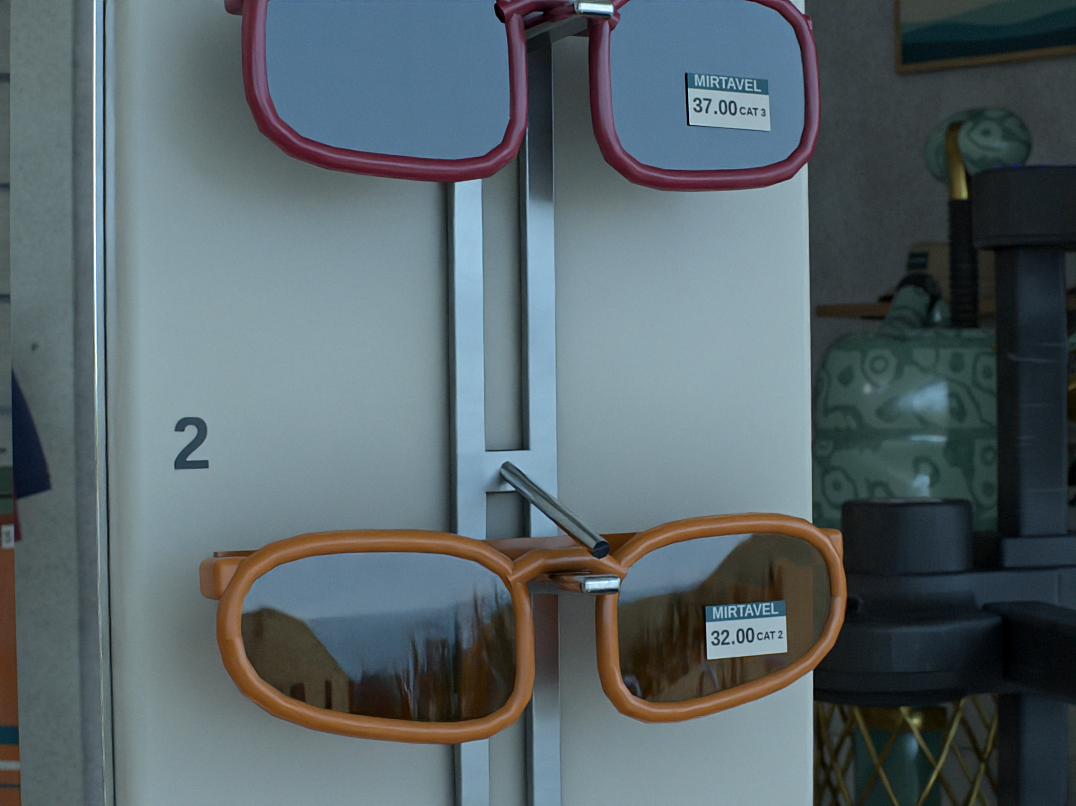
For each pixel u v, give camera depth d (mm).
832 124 4120
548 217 456
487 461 450
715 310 480
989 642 1269
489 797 450
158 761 420
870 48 4058
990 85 3885
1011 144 2937
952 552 1330
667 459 475
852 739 3025
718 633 447
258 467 430
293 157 405
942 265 3698
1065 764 1382
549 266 456
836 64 4111
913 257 3741
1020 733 1377
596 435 466
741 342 484
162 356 421
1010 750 1386
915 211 3999
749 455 485
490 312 454
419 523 447
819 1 4134
